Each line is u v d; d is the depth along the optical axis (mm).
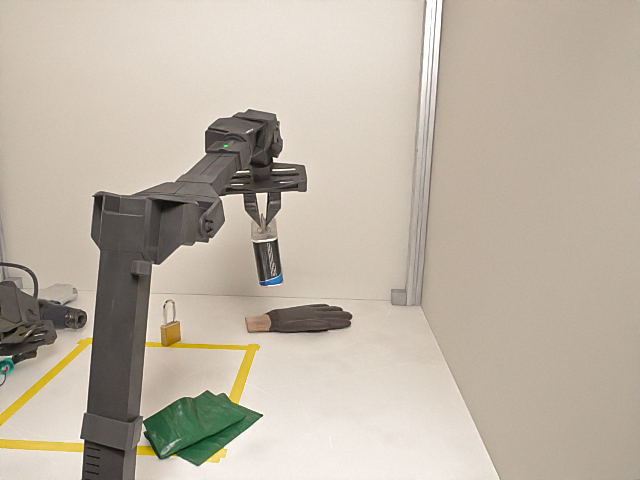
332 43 1254
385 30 1244
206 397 859
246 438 796
